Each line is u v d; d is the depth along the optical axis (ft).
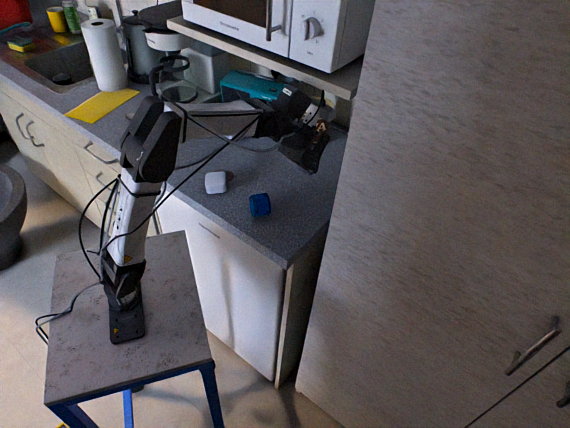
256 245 3.227
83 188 5.832
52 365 2.492
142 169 2.083
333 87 2.692
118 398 5.034
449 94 1.754
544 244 1.855
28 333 5.589
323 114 2.958
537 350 2.048
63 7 5.708
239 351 5.275
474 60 1.611
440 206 2.114
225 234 3.652
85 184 5.662
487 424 2.902
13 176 6.088
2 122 8.427
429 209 2.170
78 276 2.987
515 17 1.440
